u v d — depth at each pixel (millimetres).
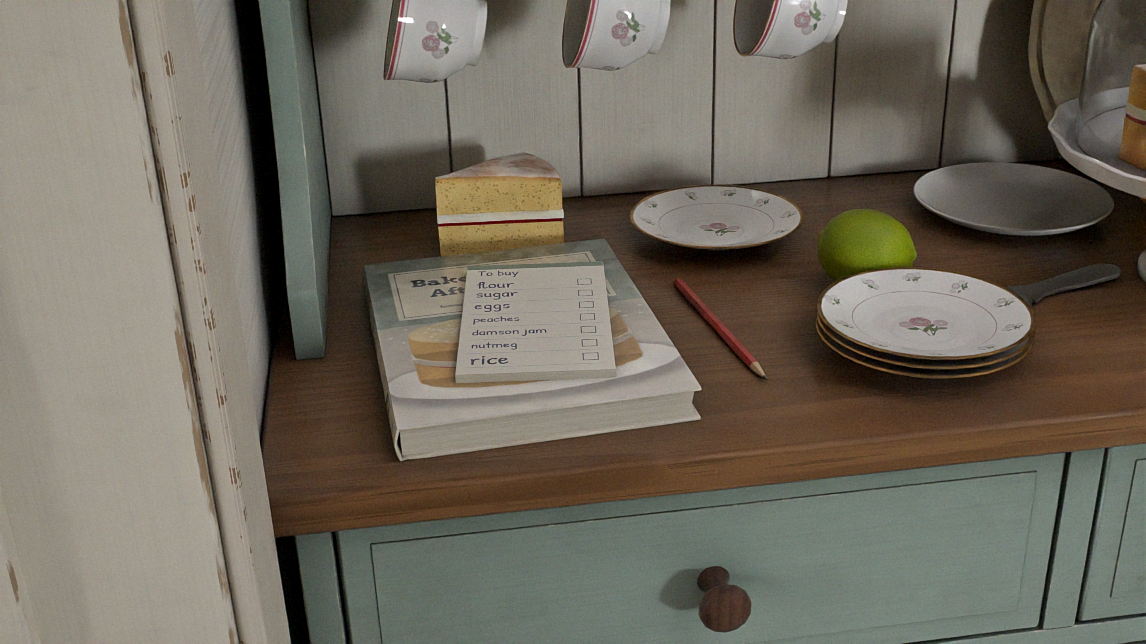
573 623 862
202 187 600
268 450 817
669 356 864
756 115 1191
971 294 928
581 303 927
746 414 841
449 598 838
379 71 1123
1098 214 1101
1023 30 1195
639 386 829
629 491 801
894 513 863
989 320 898
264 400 890
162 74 547
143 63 544
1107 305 970
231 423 625
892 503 859
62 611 647
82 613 649
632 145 1186
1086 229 1102
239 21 946
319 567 815
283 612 764
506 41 1128
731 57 1164
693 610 872
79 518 626
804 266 1048
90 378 596
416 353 878
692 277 1035
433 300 952
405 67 922
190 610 658
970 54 1197
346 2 1094
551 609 854
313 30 1100
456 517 792
